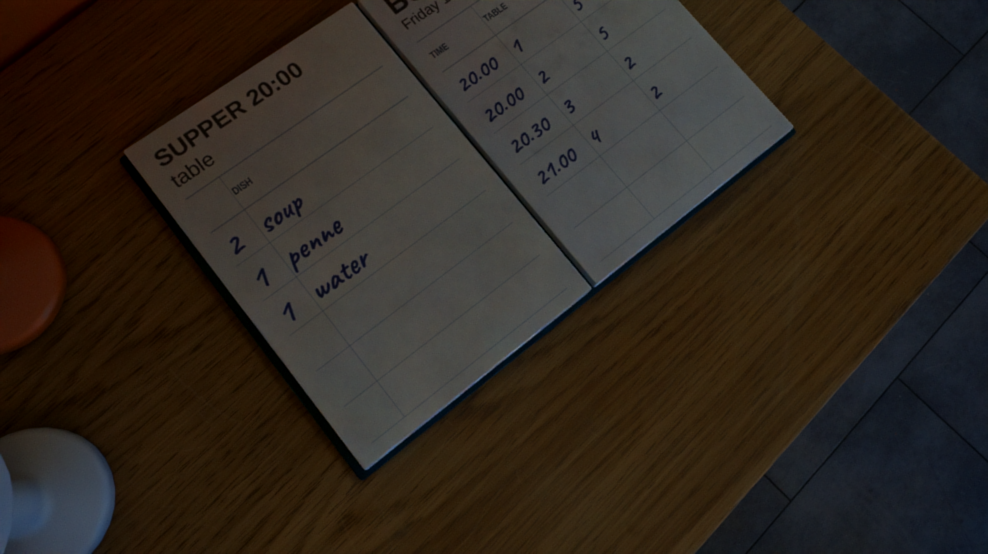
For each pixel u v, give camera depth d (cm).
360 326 38.2
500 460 38.3
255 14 42.8
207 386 38.1
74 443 35.9
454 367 38.0
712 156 41.5
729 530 126.1
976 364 135.3
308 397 38.1
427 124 40.8
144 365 38.1
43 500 34.1
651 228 40.3
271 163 39.7
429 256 39.2
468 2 42.6
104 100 41.1
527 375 39.3
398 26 42.0
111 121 40.8
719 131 41.9
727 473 38.9
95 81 41.3
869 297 41.5
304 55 41.2
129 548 36.2
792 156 43.0
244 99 40.4
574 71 42.1
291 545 36.7
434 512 37.5
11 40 40.8
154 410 37.7
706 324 40.5
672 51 42.8
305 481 37.4
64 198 39.7
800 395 40.0
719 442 39.2
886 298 41.5
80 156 40.3
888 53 148.1
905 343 135.3
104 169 40.2
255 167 39.6
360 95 40.9
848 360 40.6
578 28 42.7
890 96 146.0
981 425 132.9
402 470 37.8
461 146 40.7
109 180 40.1
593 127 41.4
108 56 41.6
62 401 37.5
